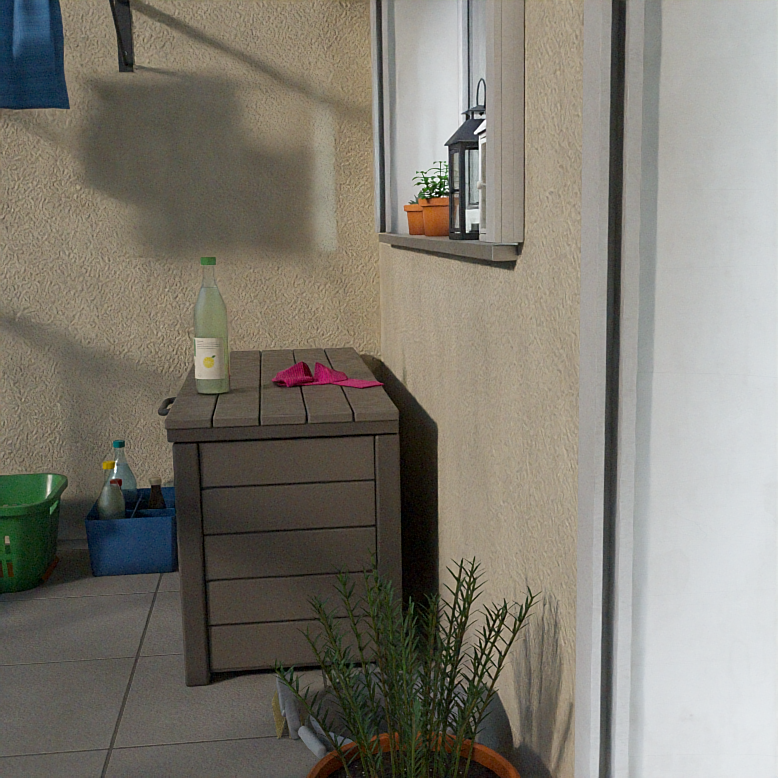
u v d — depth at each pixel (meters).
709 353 0.967
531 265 1.316
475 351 1.693
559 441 1.218
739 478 0.991
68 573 2.787
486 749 1.328
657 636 1.008
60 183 2.920
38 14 2.596
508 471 1.488
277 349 3.070
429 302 2.153
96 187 2.933
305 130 2.977
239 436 2.008
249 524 2.052
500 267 1.490
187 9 2.885
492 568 1.624
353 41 2.952
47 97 2.621
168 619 2.449
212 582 2.063
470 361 1.739
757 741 1.040
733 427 0.982
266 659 2.102
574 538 1.172
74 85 2.882
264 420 2.005
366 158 3.010
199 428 1.996
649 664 1.011
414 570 2.548
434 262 2.070
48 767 1.788
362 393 2.236
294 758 1.803
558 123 1.173
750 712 1.033
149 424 3.061
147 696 2.050
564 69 1.142
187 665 2.076
